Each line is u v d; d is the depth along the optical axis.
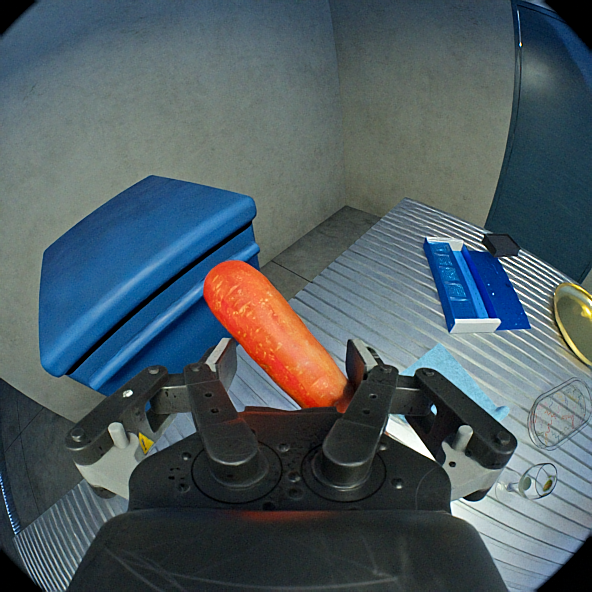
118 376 0.471
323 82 1.468
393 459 0.052
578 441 0.207
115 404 0.067
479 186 1.369
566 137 0.628
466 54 0.782
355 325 0.530
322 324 0.545
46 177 0.647
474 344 0.443
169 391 0.092
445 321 0.496
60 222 0.791
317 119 1.636
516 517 0.180
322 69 1.388
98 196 0.890
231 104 1.135
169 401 0.093
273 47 1.054
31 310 0.797
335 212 2.405
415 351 0.464
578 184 0.722
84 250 0.559
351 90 1.559
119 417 0.062
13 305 0.703
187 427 0.419
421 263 0.626
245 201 0.559
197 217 0.530
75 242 0.623
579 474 0.156
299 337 0.128
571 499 0.130
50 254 0.629
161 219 0.565
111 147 0.822
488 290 0.524
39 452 0.990
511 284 0.521
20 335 0.767
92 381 0.358
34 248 0.726
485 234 0.630
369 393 0.075
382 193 2.072
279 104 1.345
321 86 1.479
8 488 0.652
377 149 1.807
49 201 0.707
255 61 1.052
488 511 0.216
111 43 0.506
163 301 0.496
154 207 0.634
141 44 0.607
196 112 1.028
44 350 0.323
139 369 0.518
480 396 0.365
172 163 1.095
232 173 1.394
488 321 0.429
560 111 0.556
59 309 0.398
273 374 0.128
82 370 0.385
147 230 0.540
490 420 0.056
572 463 0.184
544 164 0.873
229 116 1.171
